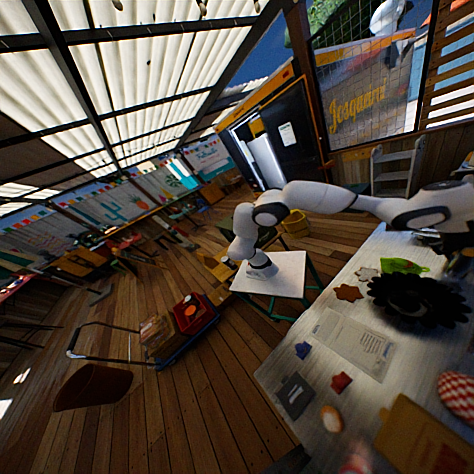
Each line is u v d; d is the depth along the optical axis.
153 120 2.858
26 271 4.170
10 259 2.361
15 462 1.283
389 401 0.383
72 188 4.388
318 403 0.424
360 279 0.653
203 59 1.935
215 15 1.433
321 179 2.446
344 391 0.424
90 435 1.234
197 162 7.548
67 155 2.616
